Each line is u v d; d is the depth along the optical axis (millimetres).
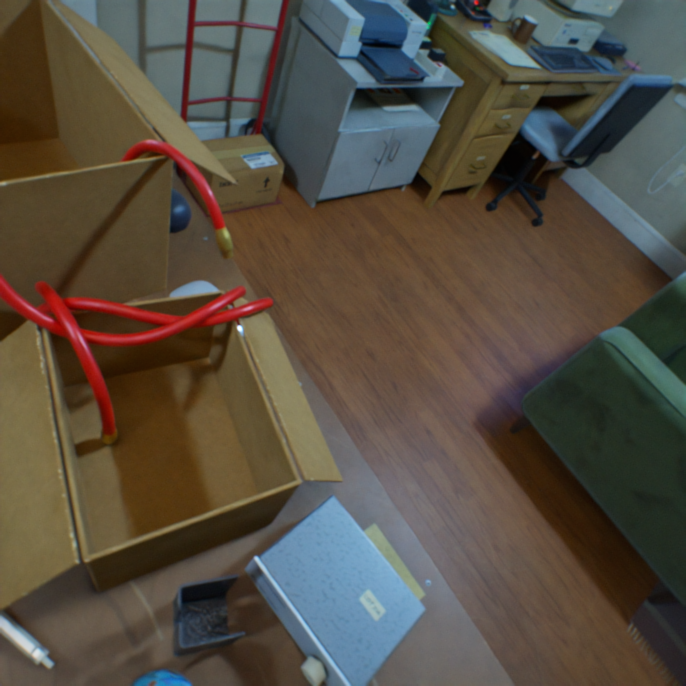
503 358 2042
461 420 1772
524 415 1735
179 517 478
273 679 427
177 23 1749
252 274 1871
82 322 450
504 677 489
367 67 1837
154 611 429
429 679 466
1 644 383
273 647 441
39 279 495
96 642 403
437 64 2021
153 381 556
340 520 476
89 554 342
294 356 645
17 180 403
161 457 508
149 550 376
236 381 512
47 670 382
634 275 2832
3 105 659
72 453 410
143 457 502
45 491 354
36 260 475
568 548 1593
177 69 1883
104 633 408
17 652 383
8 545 352
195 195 2001
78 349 412
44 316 410
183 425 536
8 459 379
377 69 1831
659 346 1373
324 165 2062
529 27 2224
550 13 2298
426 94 2253
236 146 1967
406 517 1478
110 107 554
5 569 347
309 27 1888
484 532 1531
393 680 456
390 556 526
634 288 2742
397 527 549
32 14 602
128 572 406
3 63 622
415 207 2511
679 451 1289
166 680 333
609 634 1458
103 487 472
